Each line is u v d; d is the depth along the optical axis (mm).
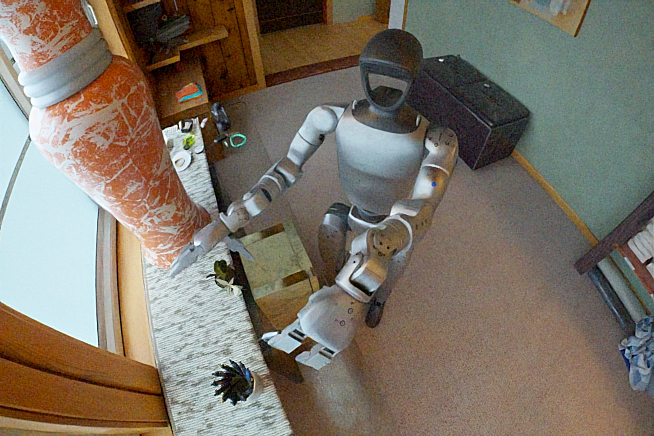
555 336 1355
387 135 626
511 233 1760
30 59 315
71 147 416
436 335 1418
